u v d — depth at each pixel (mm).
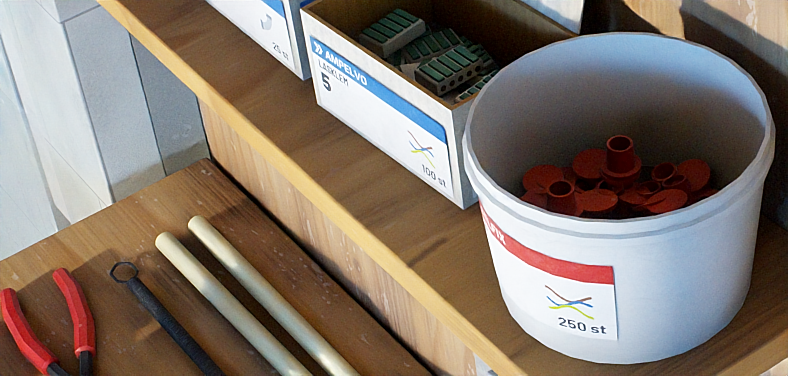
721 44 827
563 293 768
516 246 766
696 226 737
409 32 929
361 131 922
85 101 1477
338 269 1399
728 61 803
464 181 869
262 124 939
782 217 852
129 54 1480
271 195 1449
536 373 795
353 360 1337
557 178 835
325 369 1321
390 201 887
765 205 860
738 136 816
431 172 884
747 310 815
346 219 886
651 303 766
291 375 1312
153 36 1007
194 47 994
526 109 828
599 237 733
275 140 928
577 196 835
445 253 857
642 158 862
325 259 1413
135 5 1029
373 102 895
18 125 1710
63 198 1692
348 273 1384
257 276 1390
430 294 841
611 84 839
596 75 835
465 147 781
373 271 1337
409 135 882
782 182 839
